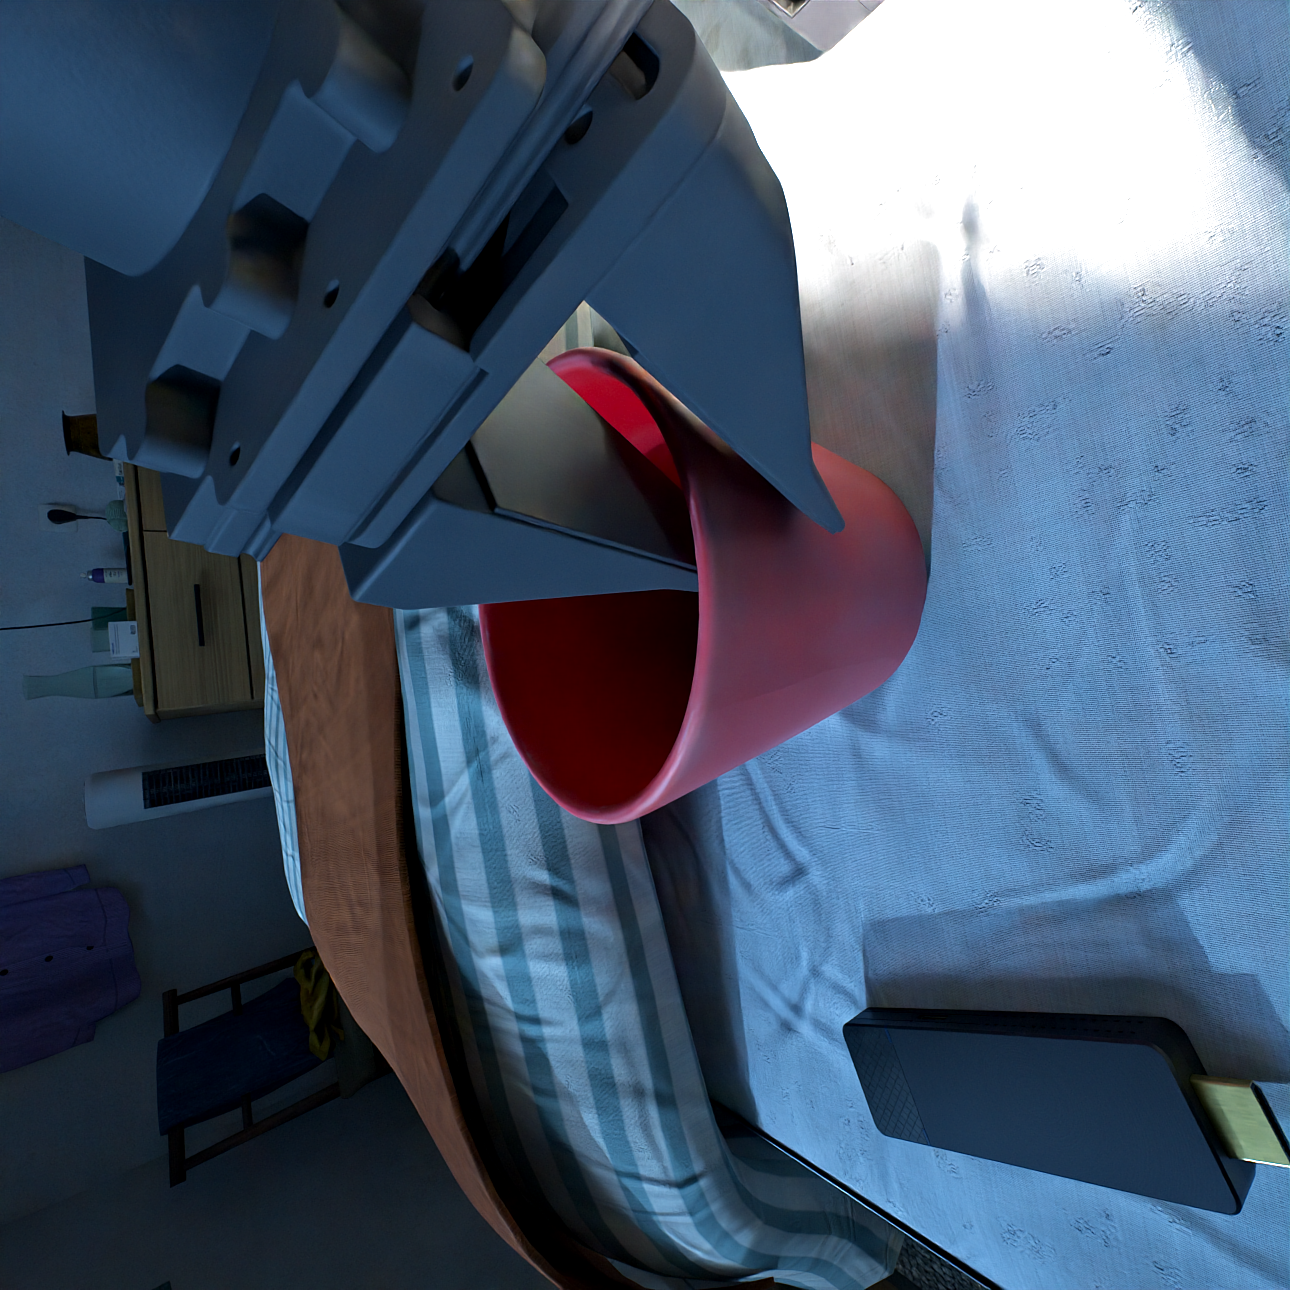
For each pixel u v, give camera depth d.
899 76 0.176
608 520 0.100
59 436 1.908
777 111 0.210
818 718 0.163
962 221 0.165
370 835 0.411
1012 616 0.161
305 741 0.603
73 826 1.791
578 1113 0.239
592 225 0.055
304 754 0.614
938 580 0.177
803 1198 0.288
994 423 0.162
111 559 1.931
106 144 0.056
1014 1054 0.156
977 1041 0.163
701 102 0.051
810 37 0.184
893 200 0.180
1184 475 0.133
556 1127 0.243
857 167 0.188
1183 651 0.134
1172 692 0.136
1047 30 0.148
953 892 0.179
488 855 0.230
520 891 0.231
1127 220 0.138
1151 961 0.143
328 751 0.512
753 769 0.239
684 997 0.283
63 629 1.843
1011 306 0.157
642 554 0.103
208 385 0.068
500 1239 1.323
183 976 1.877
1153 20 0.133
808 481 0.104
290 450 0.061
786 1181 0.285
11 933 1.658
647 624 0.215
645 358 0.070
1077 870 0.153
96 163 0.057
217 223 0.058
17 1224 1.602
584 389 0.153
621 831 0.242
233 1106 1.653
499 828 0.228
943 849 0.180
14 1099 1.652
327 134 0.055
